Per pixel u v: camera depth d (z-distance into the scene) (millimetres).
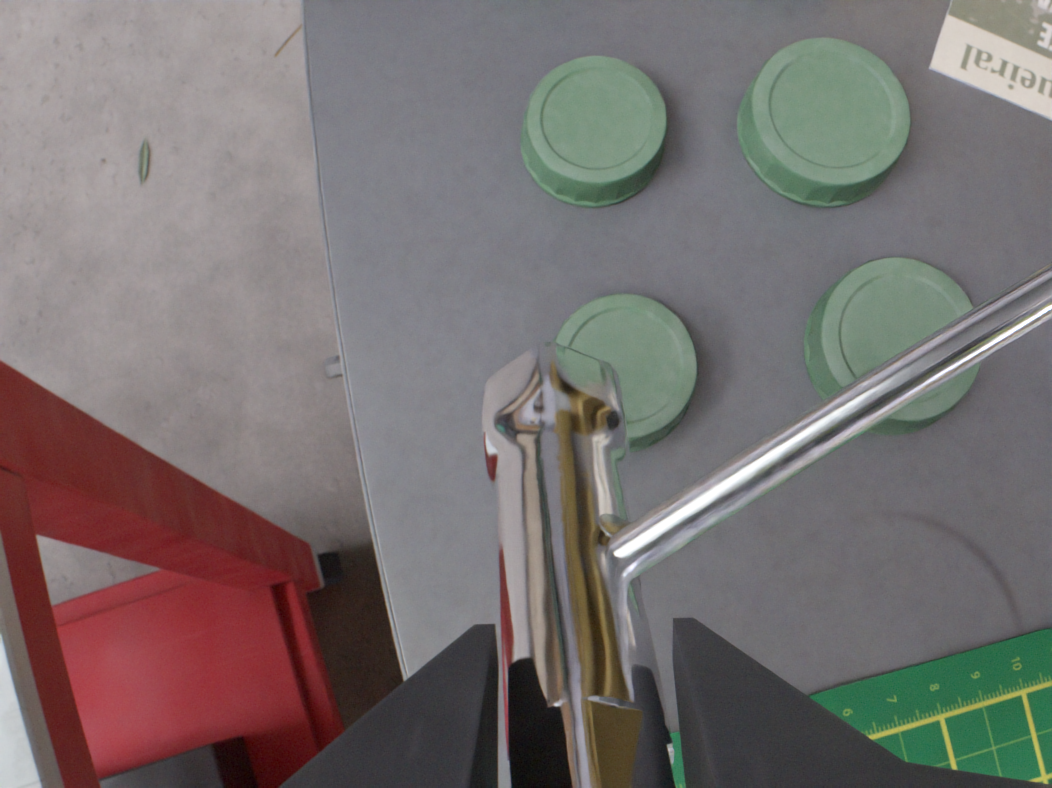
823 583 328
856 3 342
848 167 321
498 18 303
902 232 343
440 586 291
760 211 328
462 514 294
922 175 346
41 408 349
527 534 149
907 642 335
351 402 286
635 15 318
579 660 129
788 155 315
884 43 345
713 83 325
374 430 287
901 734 329
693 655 128
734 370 323
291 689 811
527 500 154
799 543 326
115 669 761
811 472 329
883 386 148
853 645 330
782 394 327
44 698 302
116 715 759
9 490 309
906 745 330
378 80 291
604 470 165
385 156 291
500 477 166
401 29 293
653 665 138
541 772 119
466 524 295
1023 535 350
